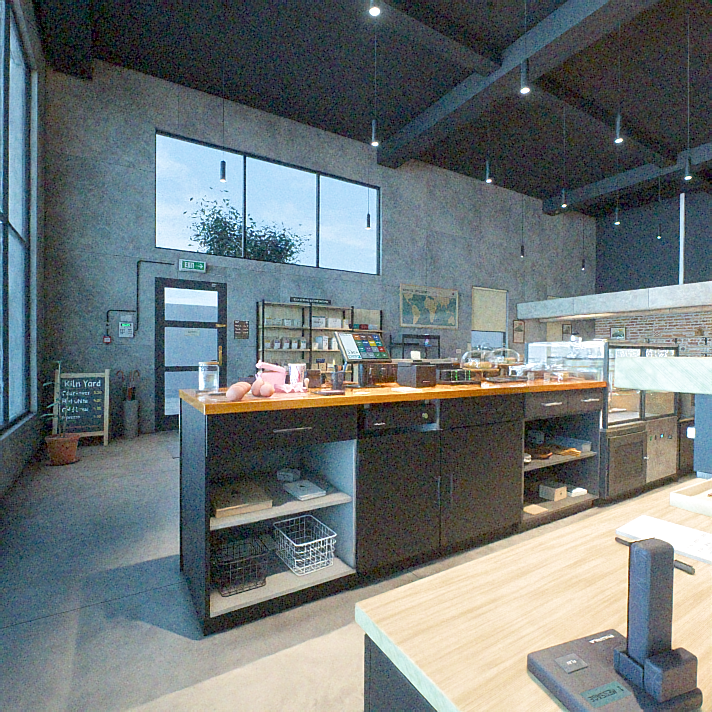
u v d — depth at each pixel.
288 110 6.441
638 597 0.458
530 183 9.140
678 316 9.718
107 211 5.386
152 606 1.814
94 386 4.989
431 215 8.277
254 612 1.731
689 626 0.585
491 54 5.035
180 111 5.827
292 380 2.144
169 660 1.494
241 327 6.322
